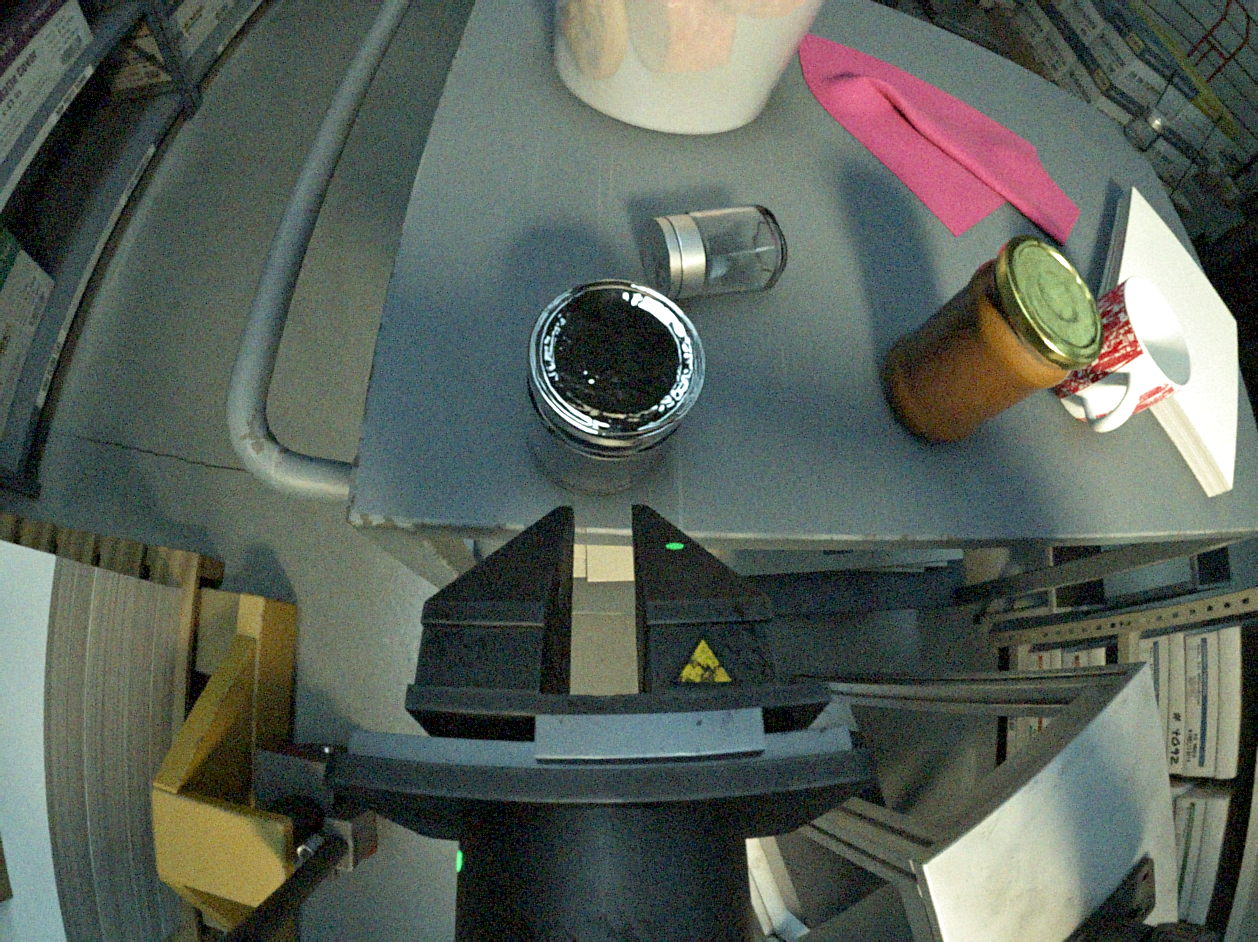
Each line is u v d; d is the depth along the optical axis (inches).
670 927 3.17
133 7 33.00
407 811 4.17
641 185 13.75
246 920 14.00
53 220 40.23
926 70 18.51
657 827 3.65
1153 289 11.74
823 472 12.22
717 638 4.49
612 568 35.65
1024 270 8.79
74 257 39.62
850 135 15.89
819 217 14.44
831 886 30.15
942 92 18.07
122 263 44.36
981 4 89.82
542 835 3.58
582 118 14.22
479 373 11.65
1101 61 64.52
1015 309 8.61
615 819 3.63
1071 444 13.88
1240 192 111.07
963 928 11.67
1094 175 19.20
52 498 36.97
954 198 15.88
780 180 14.62
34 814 16.10
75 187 41.73
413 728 38.36
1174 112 62.59
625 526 11.23
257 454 10.96
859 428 12.69
